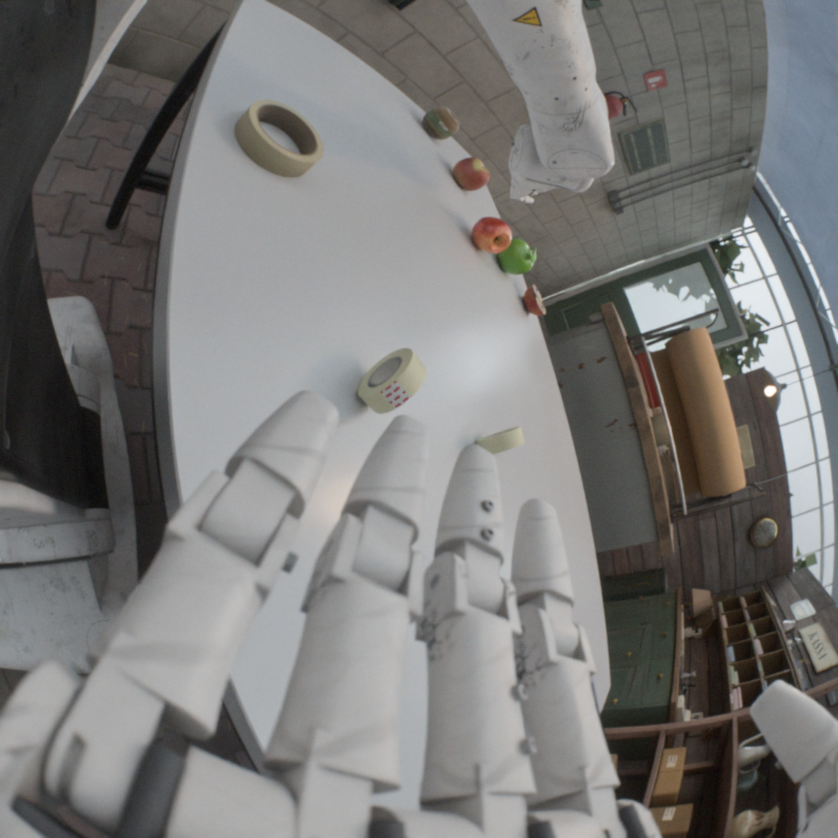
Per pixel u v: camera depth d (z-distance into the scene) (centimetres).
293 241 29.5
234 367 22.6
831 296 163.7
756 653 132.2
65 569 30.6
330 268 32.6
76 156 59.8
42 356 13.5
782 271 246.0
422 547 32.8
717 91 113.9
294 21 39.2
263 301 25.6
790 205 171.0
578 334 106.3
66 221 60.6
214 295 22.3
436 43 108.9
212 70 23.9
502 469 49.9
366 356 33.6
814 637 122.3
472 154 189.3
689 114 141.9
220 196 23.8
